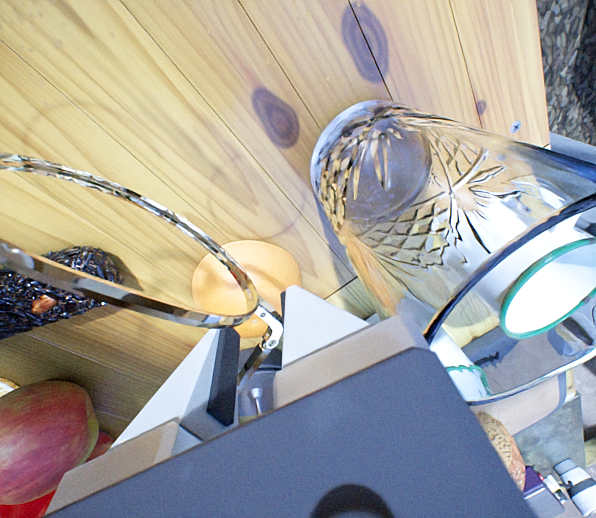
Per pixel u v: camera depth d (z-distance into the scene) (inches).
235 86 6.59
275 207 8.43
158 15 5.64
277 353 11.49
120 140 6.58
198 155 7.16
